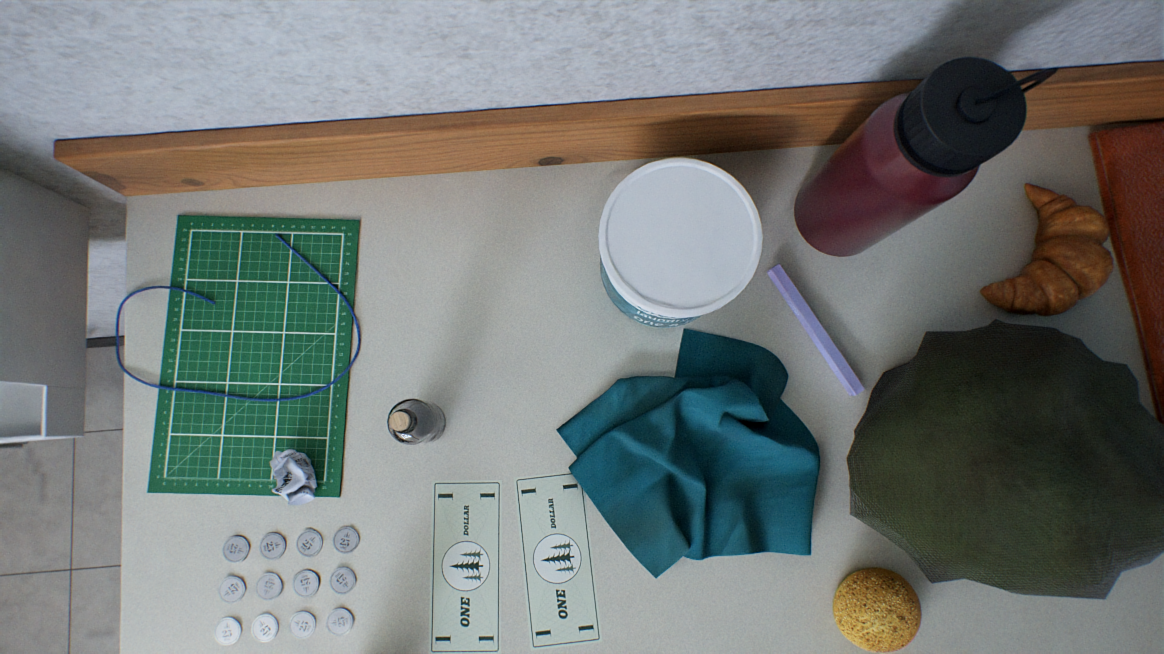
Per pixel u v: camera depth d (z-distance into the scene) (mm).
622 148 604
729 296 512
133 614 574
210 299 610
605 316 612
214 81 475
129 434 596
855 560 582
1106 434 498
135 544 582
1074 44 518
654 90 537
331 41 439
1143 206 615
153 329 609
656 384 593
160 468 589
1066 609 577
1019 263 620
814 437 597
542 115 543
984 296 602
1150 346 598
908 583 561
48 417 611
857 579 560
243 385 600
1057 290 569
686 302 513
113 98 487
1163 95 583
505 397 601
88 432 1446
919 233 624
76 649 1385
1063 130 638
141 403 600
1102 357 608
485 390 602
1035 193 611
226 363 602
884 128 463
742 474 591
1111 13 479
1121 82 552
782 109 551
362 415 599
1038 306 586
